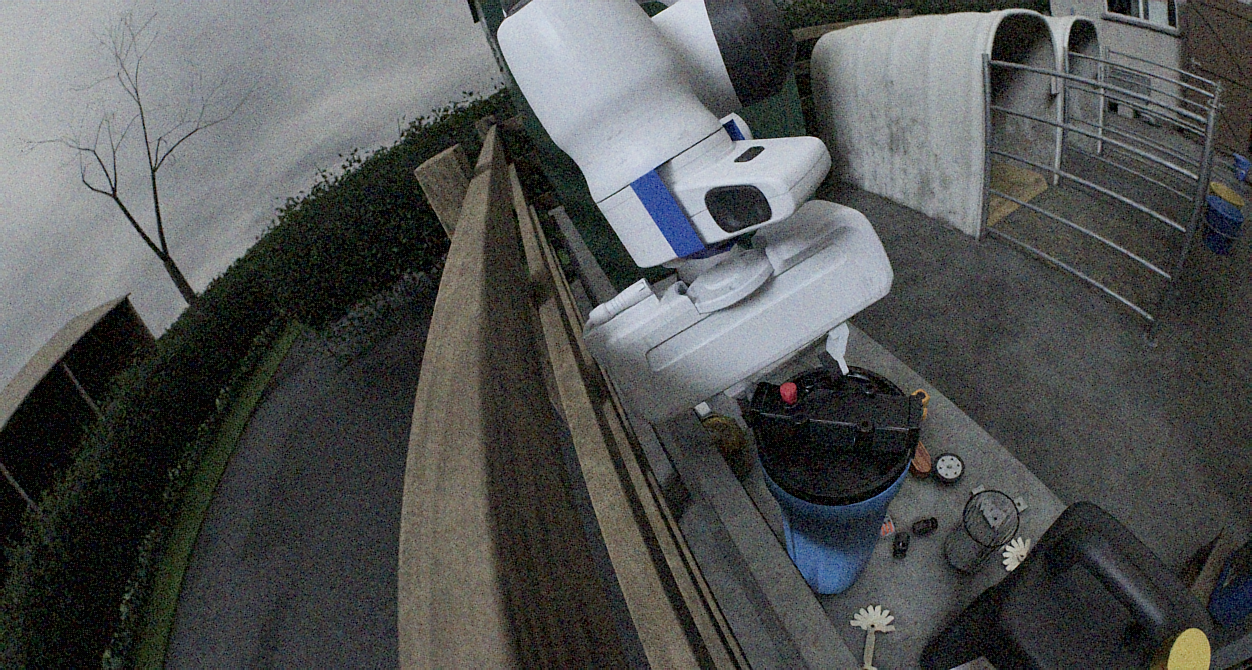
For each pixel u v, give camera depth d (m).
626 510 0.393
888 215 2.370
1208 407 0.650
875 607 0.365
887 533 0.422
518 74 0.194
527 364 0.259
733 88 0.256
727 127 0.242
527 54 0.181
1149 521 0.609
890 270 0.248
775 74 0.246
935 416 0.522
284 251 2.619
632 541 0.364
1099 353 1.114
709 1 0.223
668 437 0.662
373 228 2.833
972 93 1.511
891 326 1.679
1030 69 1.094
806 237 0.231
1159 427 0.770
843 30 2.303
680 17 0.233
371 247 2.891
